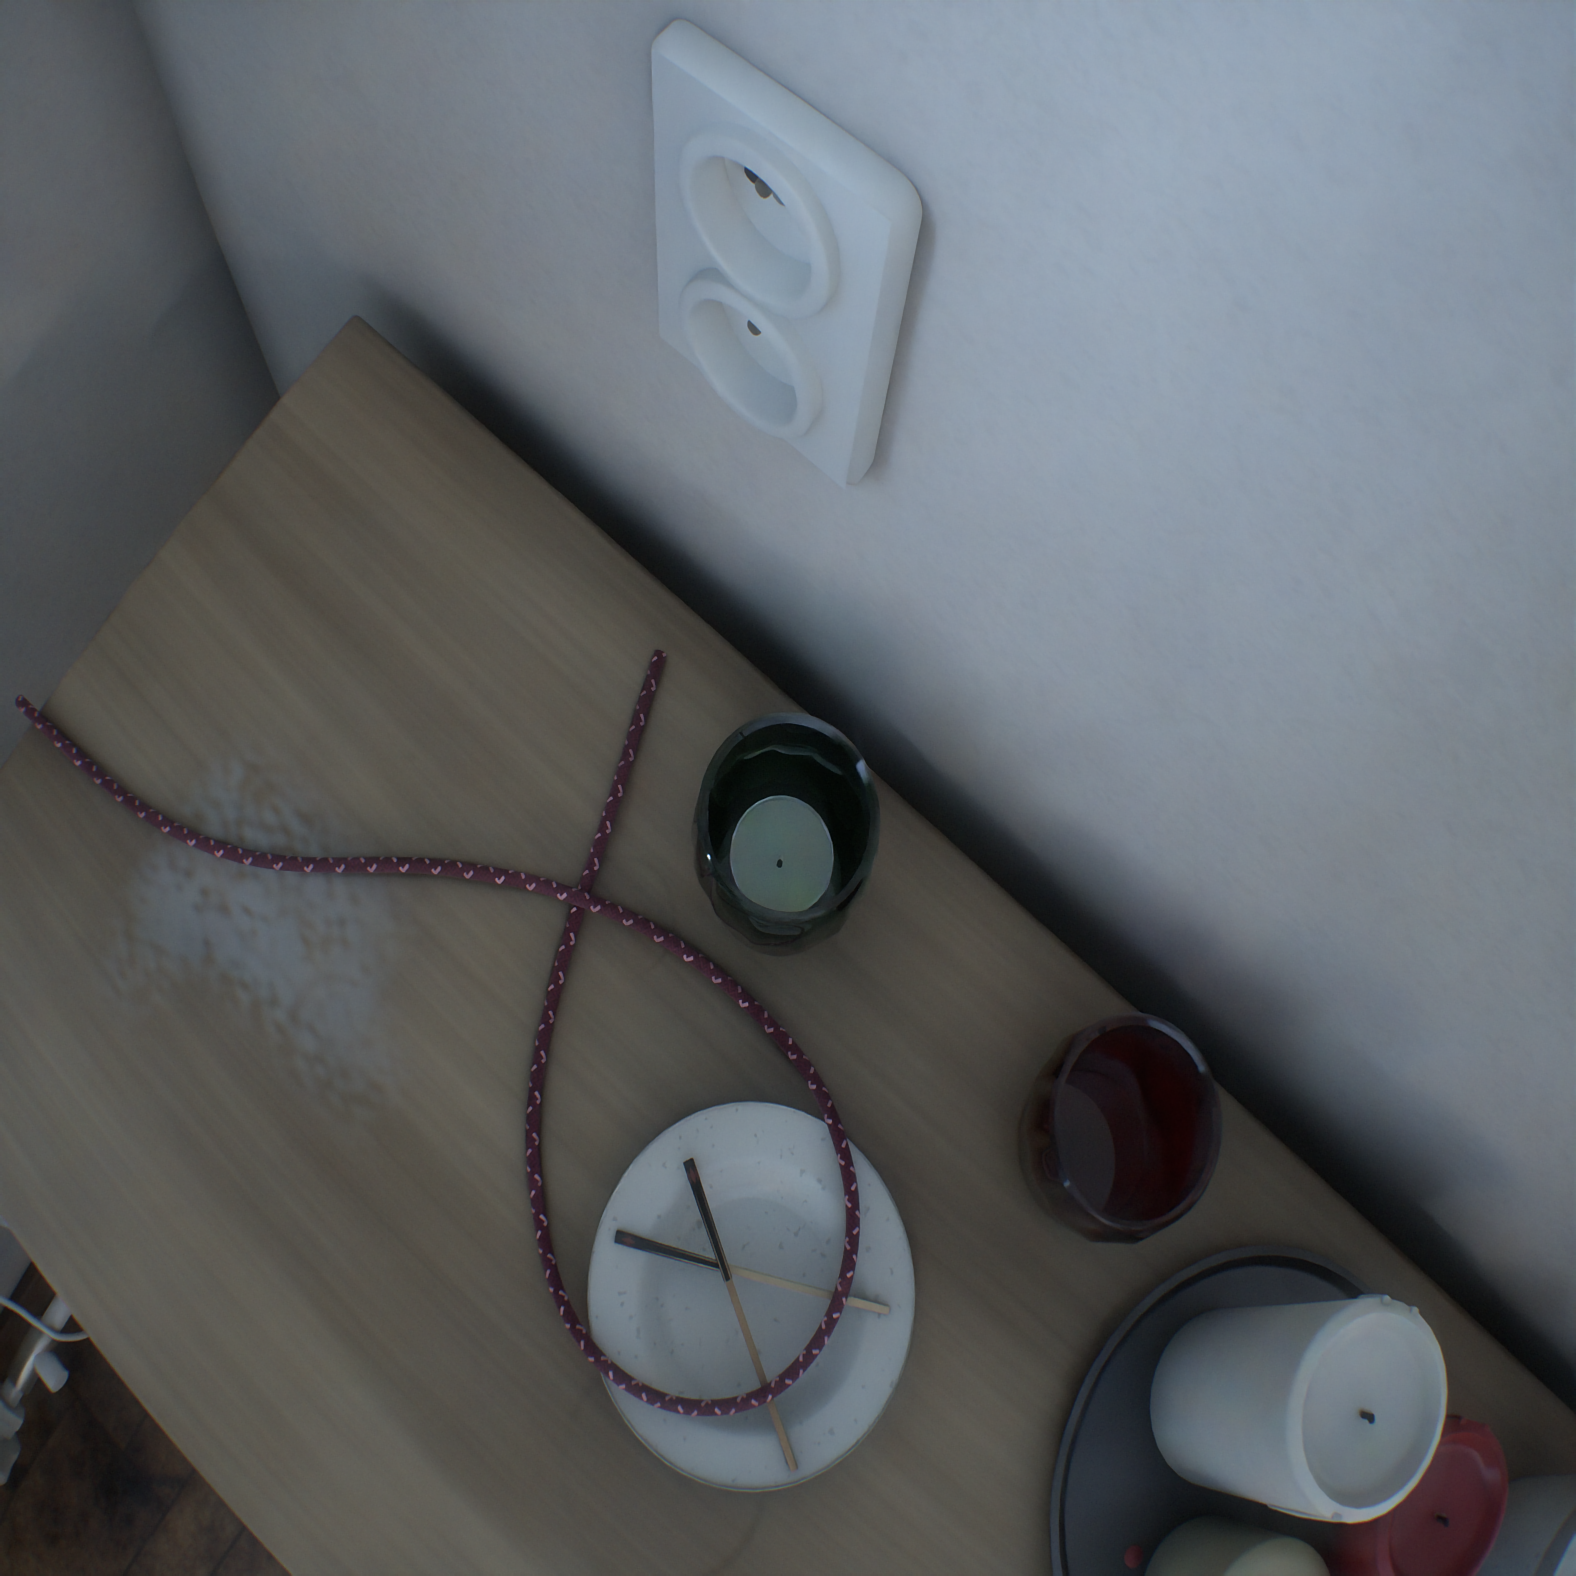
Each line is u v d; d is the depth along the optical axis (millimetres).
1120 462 320
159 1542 1091
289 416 541
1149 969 515
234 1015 469
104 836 485
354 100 465
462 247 493
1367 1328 339
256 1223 448
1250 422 278
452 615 520
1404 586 276
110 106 569
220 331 750
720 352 398
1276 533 297
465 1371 440
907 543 421
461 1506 425
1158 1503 432
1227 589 324
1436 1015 383
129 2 539
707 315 389
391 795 497
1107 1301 459
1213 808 400
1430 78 187
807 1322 448
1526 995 339
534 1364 442
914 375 356
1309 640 313
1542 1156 387
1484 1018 363
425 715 507
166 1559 1086
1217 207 243
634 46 334
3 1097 452
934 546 411
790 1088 476
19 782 488
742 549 511
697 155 322
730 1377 441
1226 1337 399
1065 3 234
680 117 326
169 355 719
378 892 487
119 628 510
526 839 496
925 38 265
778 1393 426
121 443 721
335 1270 446
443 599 521
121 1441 1117
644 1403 429
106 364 673
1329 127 211
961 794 527
